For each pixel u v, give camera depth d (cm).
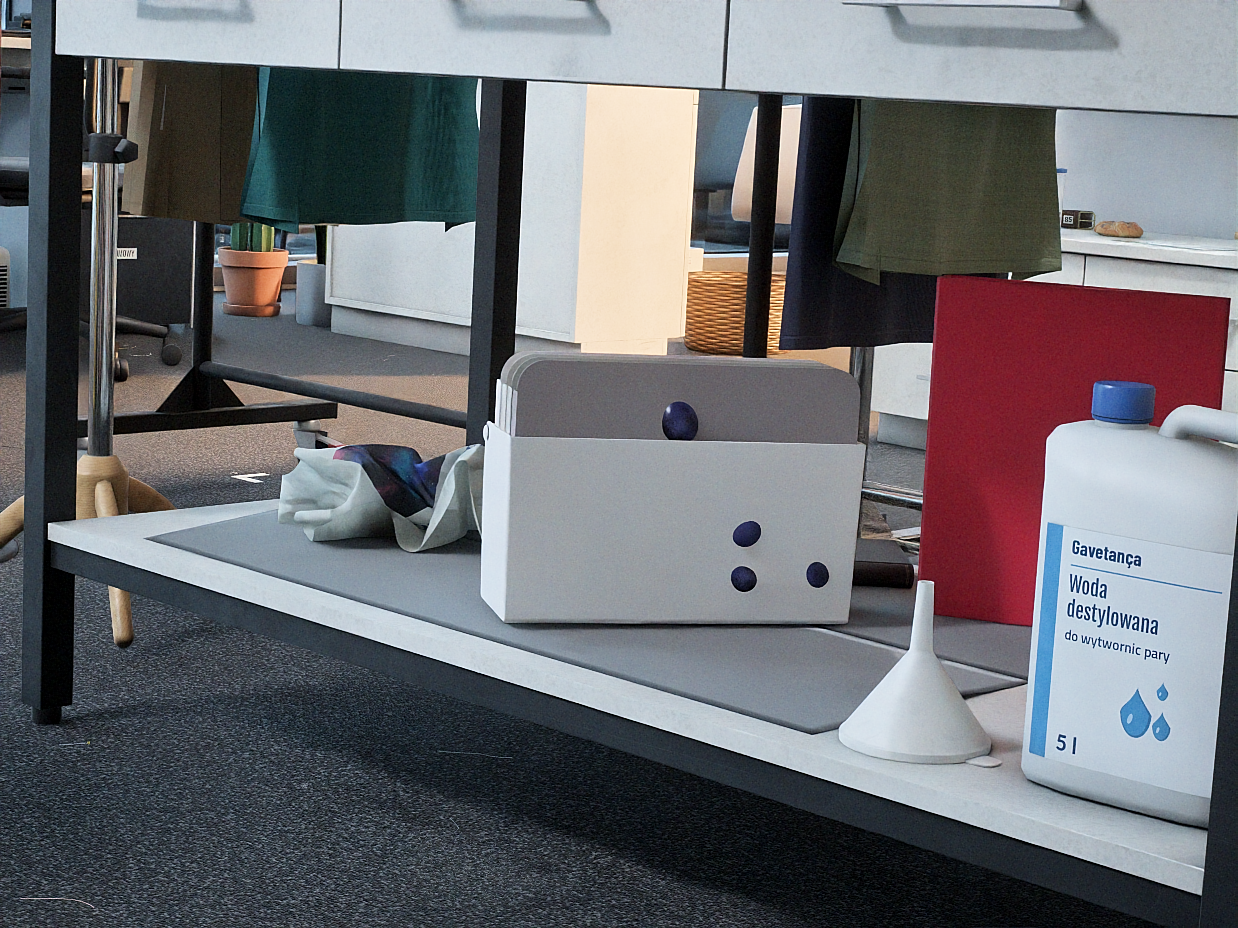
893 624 223.6
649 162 593.3
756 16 177.3
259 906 203.7
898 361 486.9
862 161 280.4
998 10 162.1
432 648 208.9
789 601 218.9
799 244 287.1
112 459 301.0
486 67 198.4
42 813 225.6
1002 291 221.7
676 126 598.2
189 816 227.1
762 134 308.0
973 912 211.8
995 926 208.5
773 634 216.7
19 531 304.9
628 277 594.0
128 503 305.6
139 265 619.4
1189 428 167.8
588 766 250.8
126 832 221.4
